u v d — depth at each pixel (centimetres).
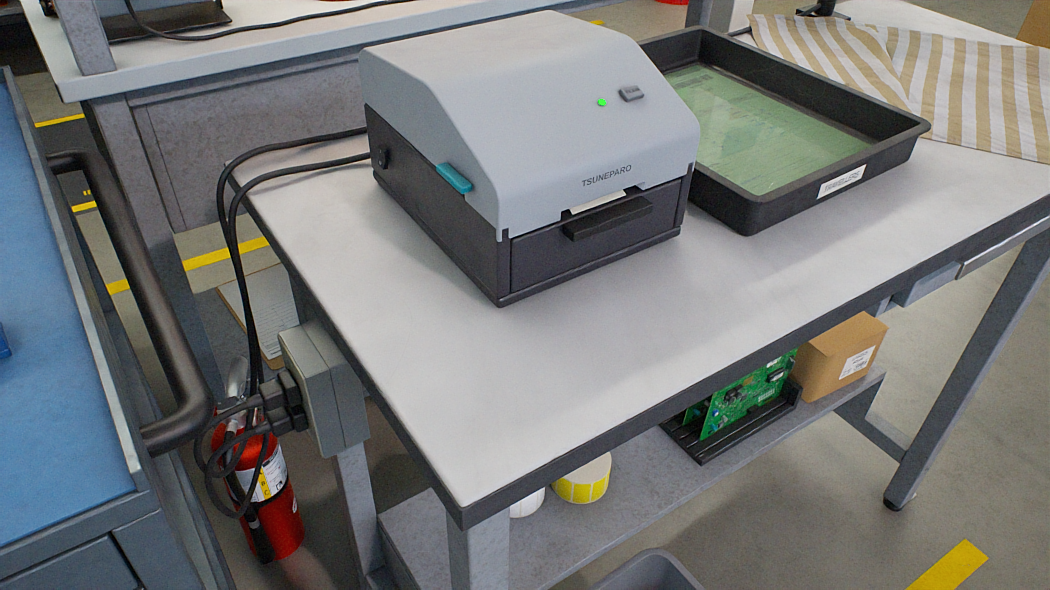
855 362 132.5
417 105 57.9
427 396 52.0
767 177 75.1
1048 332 195.1
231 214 71.2
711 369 54.9
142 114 101.1
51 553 36.3
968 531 148.3
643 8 378.1
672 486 118.6
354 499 107.9
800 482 156.2
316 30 103.7
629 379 53.8
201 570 64.2
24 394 42.0
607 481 116.2
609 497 116.7
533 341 56.6
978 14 384.8
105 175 68.5
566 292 61.2
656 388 53.2
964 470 159.9
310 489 151.5
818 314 60.1
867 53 100.9
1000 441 166.3
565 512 114.3
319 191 71.9
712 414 120.3
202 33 101.7
